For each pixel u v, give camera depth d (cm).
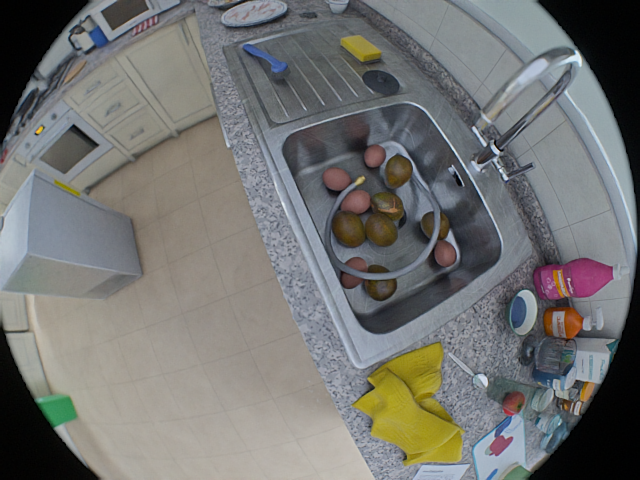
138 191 140.2
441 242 53.8
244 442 101.8
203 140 149.2
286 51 53.1
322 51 53.5
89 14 52.4
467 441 29.6
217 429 103.5
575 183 26.5
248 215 135.5
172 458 93.8
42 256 51.2
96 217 96.0
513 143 39.4
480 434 29.8
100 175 132.7
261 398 110.2
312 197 60.1
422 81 50.4
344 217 50.9
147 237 132.0
